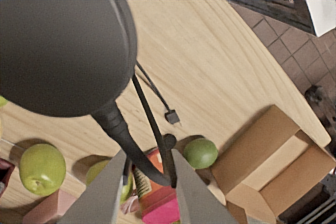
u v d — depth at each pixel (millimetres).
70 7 59
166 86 513
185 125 566
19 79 66
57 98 73
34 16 57
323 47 1599
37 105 72
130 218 685
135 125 543
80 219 68
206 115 564
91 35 64
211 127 583
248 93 557
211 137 597
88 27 63
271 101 580
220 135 599
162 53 478
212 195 89
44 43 62
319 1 479
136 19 439
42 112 74
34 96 70
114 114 90
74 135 527
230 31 481
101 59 69
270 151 528
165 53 480
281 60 1588
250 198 642
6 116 476
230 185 559
